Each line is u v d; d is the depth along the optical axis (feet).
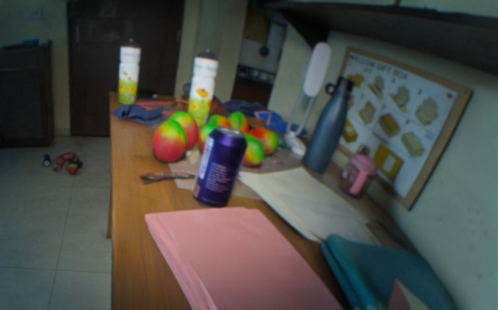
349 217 1.310
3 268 4.539
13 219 5.408
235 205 1.325
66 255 4.684
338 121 1.349
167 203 1.319
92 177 6.445
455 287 0.830
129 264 1.047
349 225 1.254
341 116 1.313
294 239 1.151
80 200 5.772
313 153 1.659
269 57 5.247
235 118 1.739
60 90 7.265
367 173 1.285
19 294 4.178
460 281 0.785
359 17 0.771
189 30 5.304
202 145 1.582
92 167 6.811
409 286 0.783
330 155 1.576
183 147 1.463
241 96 5.161
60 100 7.520
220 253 0.949
